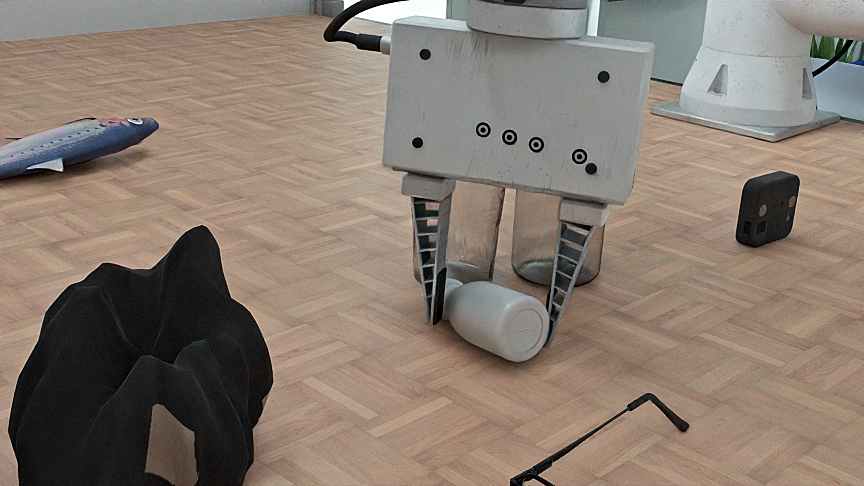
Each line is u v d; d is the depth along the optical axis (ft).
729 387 1.889
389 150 1.910
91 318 1.413
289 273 2.309
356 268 2.352
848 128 3.810
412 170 1.952
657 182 3.074
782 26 3.593
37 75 4.099
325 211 2.711
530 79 1.799
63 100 3.730
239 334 1.545
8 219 2.559
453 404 1.791
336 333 2.034
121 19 5.107
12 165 2.799
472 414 1.762
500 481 1.577
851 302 2.283
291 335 2.017
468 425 1.727
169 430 1.367
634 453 1.667
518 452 1.655
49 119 3.473
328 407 1.764
